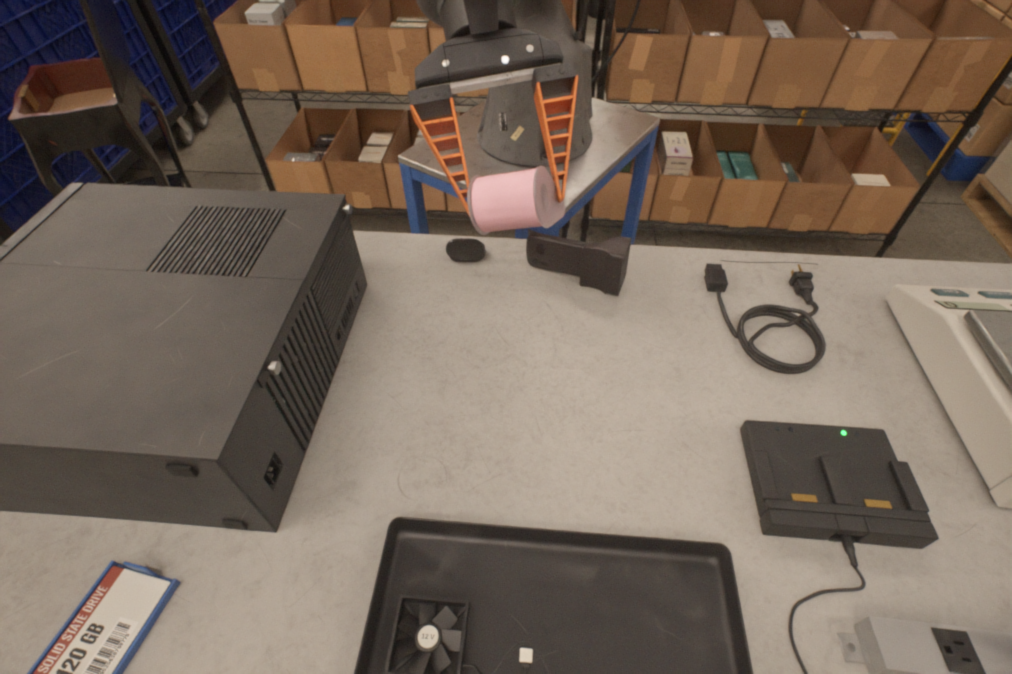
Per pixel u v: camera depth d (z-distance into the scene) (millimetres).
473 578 564
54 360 550
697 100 1753
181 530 605
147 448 482
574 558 577
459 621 537
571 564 573
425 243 931
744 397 715
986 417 623
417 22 1998
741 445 668
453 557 579
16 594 565
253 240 674
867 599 550
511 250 916
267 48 1746
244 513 565
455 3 425
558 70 436
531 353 769
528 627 533
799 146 2268
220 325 579
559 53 437
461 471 650
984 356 649
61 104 1873
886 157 2095
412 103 431
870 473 611
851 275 868
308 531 603
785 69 1652
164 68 2617
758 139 2210
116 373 538
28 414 507
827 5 1882
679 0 1800
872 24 1855
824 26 1719
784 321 804
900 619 538
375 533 601
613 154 1089
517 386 731
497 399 718
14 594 565
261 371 542
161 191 747
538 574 566
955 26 1790
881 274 869
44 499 585
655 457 659
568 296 843
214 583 568
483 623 536
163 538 600
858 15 1896
